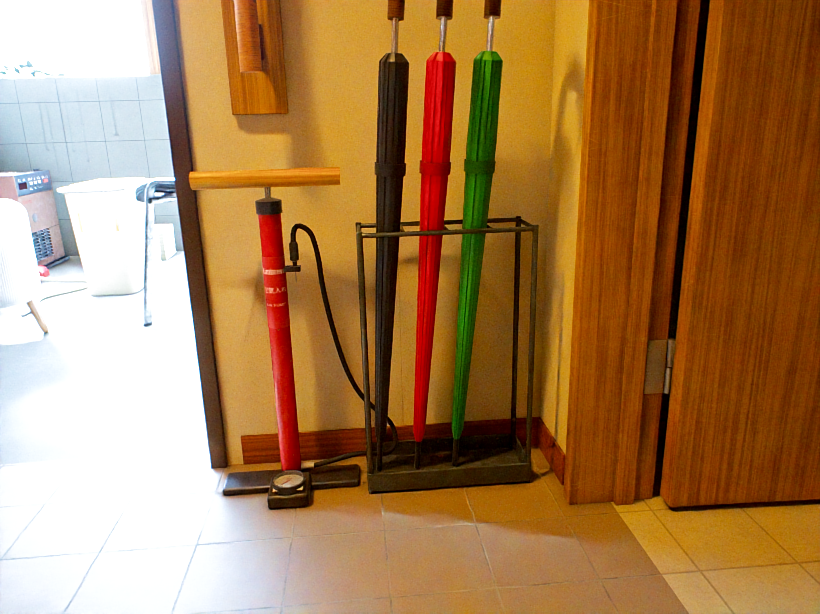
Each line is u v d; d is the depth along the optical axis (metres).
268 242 1.012
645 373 1.006
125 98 3.214
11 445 1.325
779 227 0.907
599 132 0.894
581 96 0.949
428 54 1.047
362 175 1.093
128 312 2.292
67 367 1.764
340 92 1.052
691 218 0.923
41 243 3.150
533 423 1.252
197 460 1.244
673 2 0.843
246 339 1.158
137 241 2.566
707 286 0.927
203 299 1.117
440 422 1.239
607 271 0.953
